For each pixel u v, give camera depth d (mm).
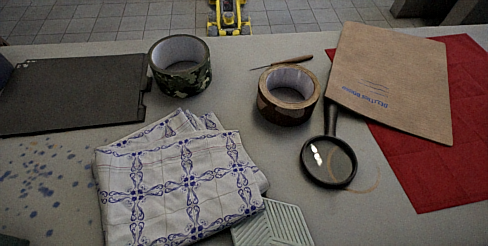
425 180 372
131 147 379
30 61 493
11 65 482
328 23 2089
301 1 2270
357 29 573
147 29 1991
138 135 391
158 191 338
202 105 444
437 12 2136
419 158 392
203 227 310
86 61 493
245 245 309
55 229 324
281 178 370
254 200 322
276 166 381
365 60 513
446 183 370
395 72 495
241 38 553
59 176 364
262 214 331
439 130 418
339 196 357
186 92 443
